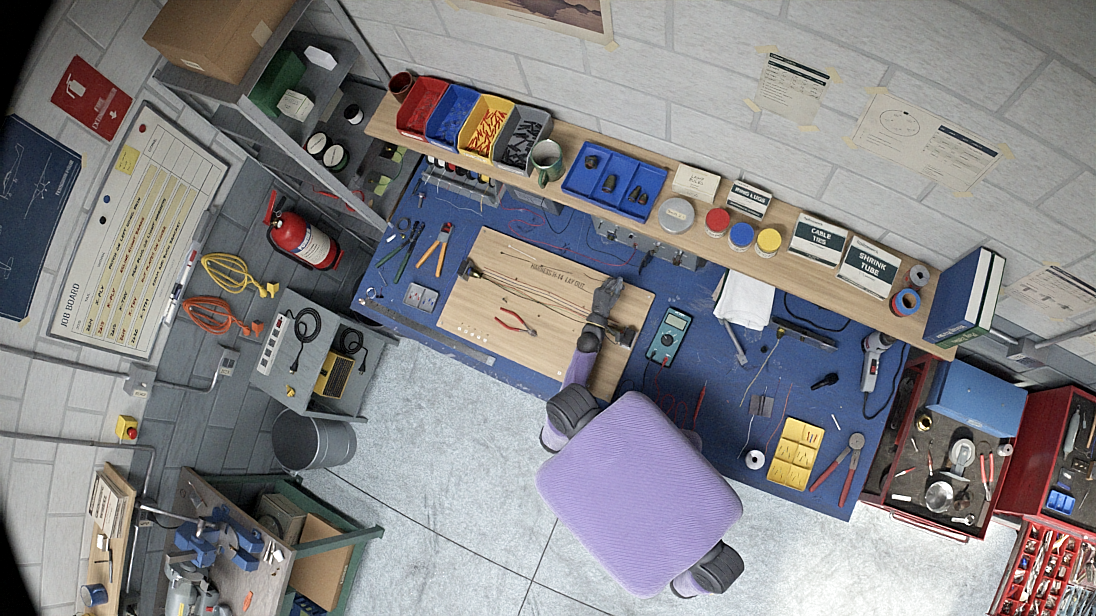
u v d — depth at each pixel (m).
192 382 1.824
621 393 1.885
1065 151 0.876
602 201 1.579
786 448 1.849
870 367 1.835
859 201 1.408
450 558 2.645
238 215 1.826
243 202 1.828
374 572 2.621
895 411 2.287
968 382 1.921
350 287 2.791
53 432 1.133
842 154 1.247
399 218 2.000
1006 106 0.861
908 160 1.150
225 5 1.034
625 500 1.343
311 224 2.130
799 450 1.847
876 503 1.972
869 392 1.857
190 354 1.777
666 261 1.966
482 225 1.992
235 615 1.724
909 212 1.348
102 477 1.332
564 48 1.266
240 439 2.224
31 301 0.975
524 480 2.722
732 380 1.892
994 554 2.633
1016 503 1.843
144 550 1.650
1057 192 0.992
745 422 1.867
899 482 1.981
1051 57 0.708
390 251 1.976
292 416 2.450
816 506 1.815
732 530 2.679
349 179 1.753
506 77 1.497
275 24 1.189
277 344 2.192
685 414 1.869
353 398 2.632
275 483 2.524
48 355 1.079
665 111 1.382
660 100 1.341
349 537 2.316
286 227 1.971
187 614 1.552
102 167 1.127
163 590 1.724
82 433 1.271
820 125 1.180
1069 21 0.625
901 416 2.283
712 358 1.906
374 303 1.939
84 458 1.290
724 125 1.340
